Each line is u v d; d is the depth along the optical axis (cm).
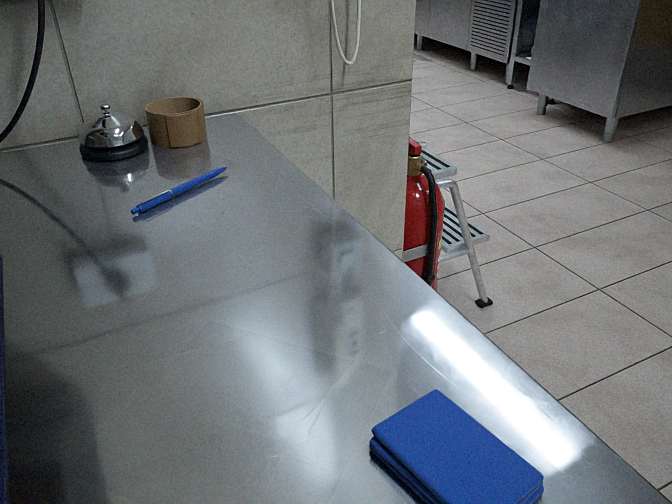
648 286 198.6
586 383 160.7
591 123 333.6
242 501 33.7
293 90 97.7
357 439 37.3
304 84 98.1
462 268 210.0
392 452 34.5
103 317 48.5
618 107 293.4
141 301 50.3
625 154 294.9
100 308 49.6
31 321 48.2
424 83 407.0
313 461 36.0
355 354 44.1
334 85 100.7
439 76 421.3
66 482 35.0
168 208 64.9
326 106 102.0
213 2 85.2
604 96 295.1
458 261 213.9
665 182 266.7
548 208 247.5
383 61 102.9
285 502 33.6
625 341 175.1
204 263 55.2
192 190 68.7
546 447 36.5
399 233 124.6
